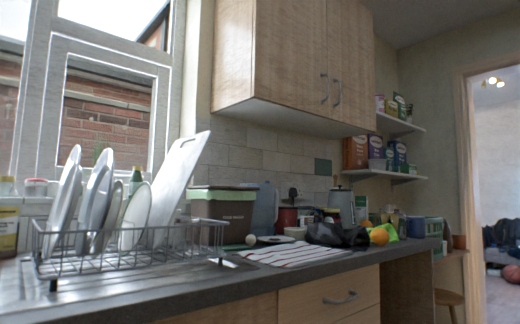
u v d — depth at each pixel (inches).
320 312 32.57
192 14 54.73
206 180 50.13
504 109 193.02
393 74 99.99
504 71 83.72
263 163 58.65
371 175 73.48
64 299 19.11
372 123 63.88
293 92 48.18
